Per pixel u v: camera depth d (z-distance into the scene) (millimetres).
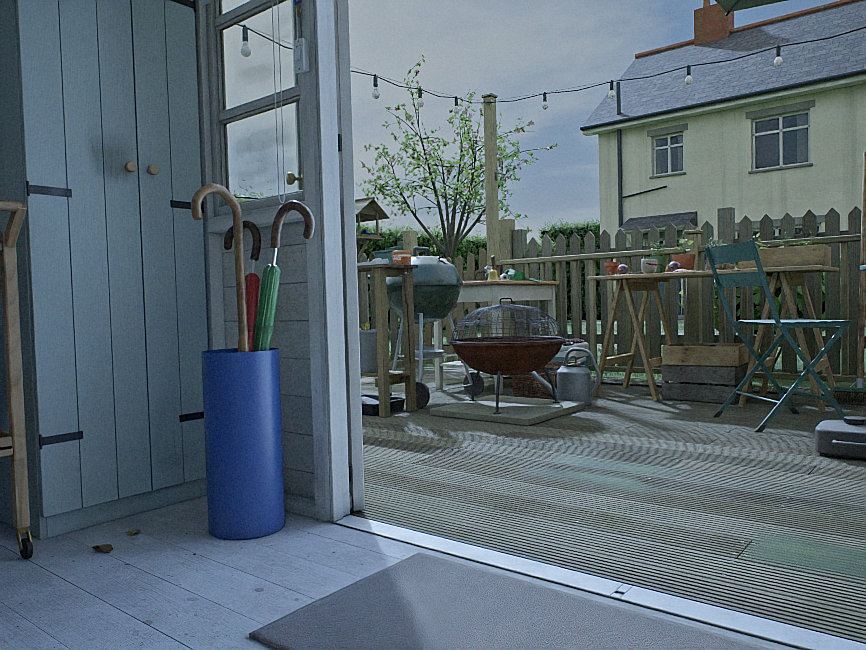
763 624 1191
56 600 1386
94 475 1844
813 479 2127
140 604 1355
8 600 1392
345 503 1868
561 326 4851
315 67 1779
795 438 2728
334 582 1435
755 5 3391
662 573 1435
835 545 1568
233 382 1695
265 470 1734
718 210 4406
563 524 1766
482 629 1197
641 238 4755
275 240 1691
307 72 1804
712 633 1160
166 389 2009
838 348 4031
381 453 2664
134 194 1930
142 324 1950
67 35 1786
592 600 1299
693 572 1437
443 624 1219
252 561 1567
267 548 1649
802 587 1349
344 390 1864
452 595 1339
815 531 1666
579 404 3560
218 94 2117
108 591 1422
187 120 2061
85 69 1823
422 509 1928
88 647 1188
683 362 3763
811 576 1400
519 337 3842
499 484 2168
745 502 1910
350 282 1875
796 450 2520
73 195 1799
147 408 1962
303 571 1499
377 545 1650
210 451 1728
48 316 1751
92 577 1499
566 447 2688
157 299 1986
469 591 1355
